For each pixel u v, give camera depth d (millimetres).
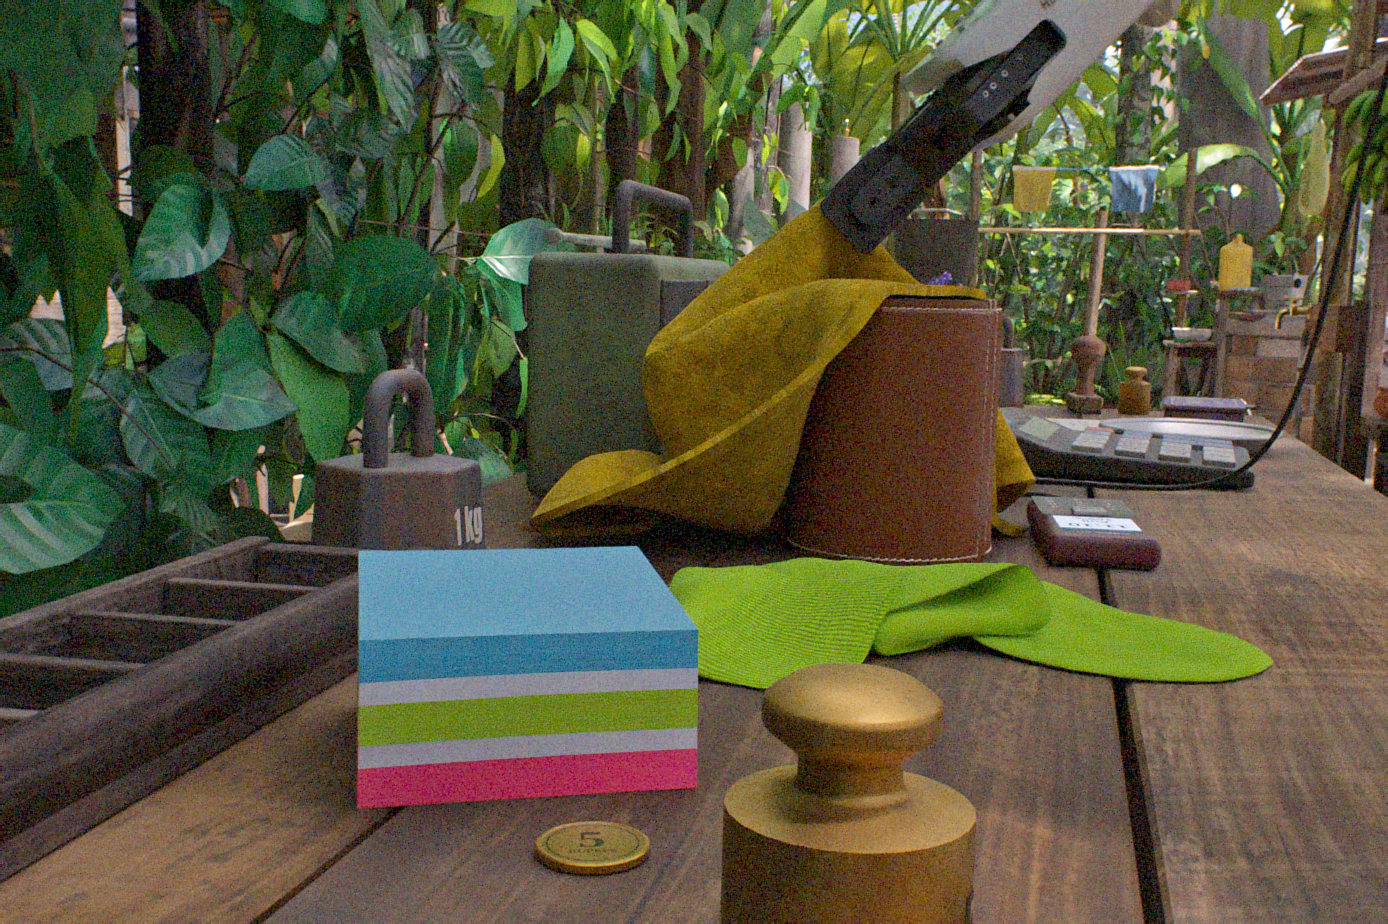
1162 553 659
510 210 3216
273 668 381
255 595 432
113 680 325
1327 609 554
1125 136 10075
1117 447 901
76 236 1149
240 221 1624
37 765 289
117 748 315
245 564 484
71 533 1015
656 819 321
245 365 1619
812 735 211
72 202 1177
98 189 1063
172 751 336
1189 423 1147
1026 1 616
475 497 553
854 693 214
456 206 2596
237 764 350
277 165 1630
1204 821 330
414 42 1653
